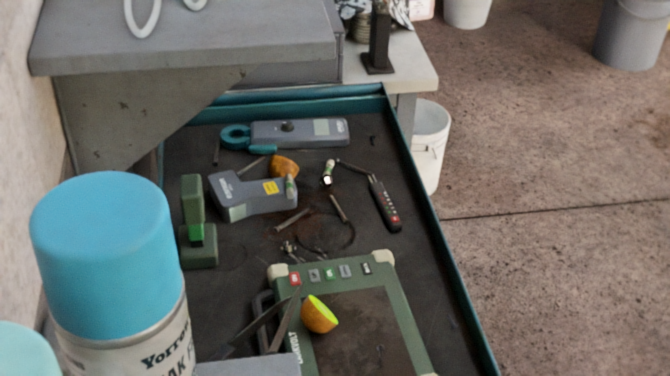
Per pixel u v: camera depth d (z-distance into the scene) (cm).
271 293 113.4
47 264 33.2
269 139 143.2
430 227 129.2
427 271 120.9
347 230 127.8
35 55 72.5
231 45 75.1
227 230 127.0
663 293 240.0
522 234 259.5
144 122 89.0
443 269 121.3
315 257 122.6
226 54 75.4
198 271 119.5
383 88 159.3
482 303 234.6
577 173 286.9
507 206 270.7
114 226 33.8
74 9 80.1
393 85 163.2
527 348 221.4
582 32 375.4
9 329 29.1
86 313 34.4
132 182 36.2
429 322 112.7
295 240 125.6
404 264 122.0
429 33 370.1
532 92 330.7
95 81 84.6
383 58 163.8
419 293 117.2
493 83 335.6
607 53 347.3
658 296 238.9
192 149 144.3
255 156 143.1
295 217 129.0
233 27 78.0
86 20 78.2
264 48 75.7
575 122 313.5
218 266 120.5
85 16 78.9
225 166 140.5
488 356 104.7
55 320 36.2
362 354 104.0
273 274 115.0
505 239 257.4
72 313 34.7
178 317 37.9
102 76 84.3
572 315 231.8
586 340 224.4
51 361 28.2
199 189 113.2
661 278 245.1
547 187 279.8
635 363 218.3
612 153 297.4
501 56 354.5
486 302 234.9
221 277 118.7
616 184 282.3
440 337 110.6
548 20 384.4
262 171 139.6
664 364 218.3
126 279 33.7
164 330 37.0
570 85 336.1
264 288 117.1
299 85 159.6
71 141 88.4
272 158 134.8
